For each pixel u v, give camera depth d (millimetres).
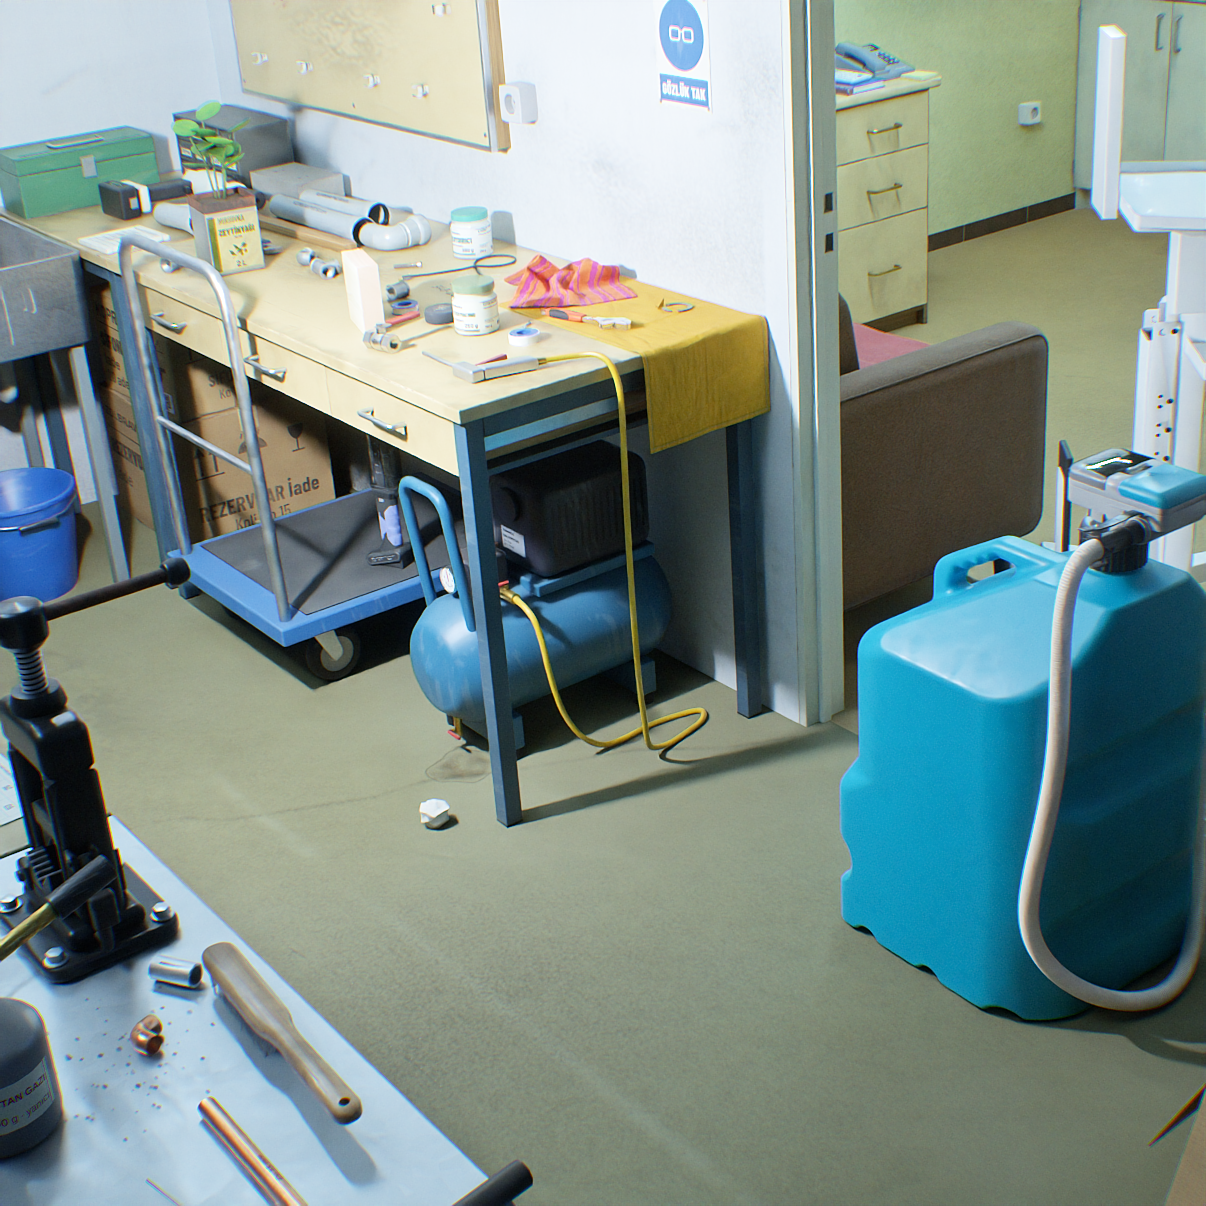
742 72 3164
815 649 3549
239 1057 1484
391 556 3932
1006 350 3757
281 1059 1478
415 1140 1383
